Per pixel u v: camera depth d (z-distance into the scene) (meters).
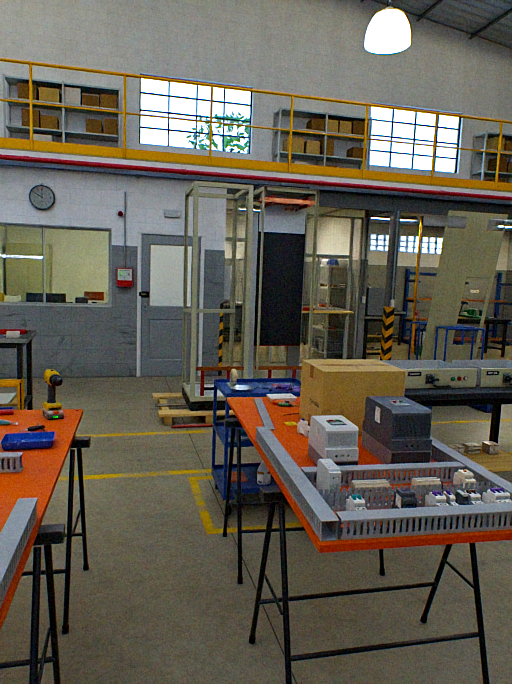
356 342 9.609
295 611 2.449
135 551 2.921
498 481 1.825
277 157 11.345
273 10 11.347
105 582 2.622
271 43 11.428
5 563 1.213
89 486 3.769
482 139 12.933
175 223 7.539
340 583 2.686
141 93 11.017
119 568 2.749
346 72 11.905
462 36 12.457
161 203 7.457
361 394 2.468
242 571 2.762
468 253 6.031
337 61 11.824
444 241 5.913
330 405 2.444
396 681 2.045
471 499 1.672
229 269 7.924
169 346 7.769
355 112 12.077
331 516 1.512
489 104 12.855
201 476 4.027
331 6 11.632
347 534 1.527
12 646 2.158
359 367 2.555
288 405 3.000
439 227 12.967
